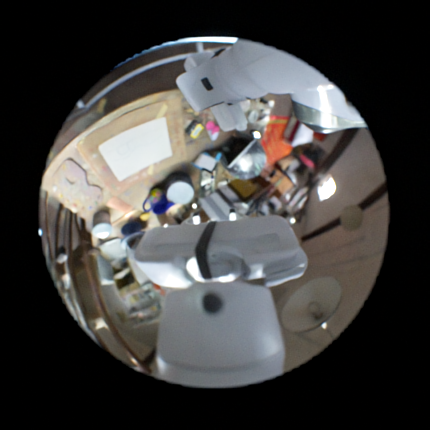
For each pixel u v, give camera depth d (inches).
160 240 5.11
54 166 3.96
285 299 51.11
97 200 13.28
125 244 21.58
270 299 2.21
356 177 44.90
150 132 12.27
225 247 3.82
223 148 23.39
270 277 3.42
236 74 2.46
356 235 32.85
